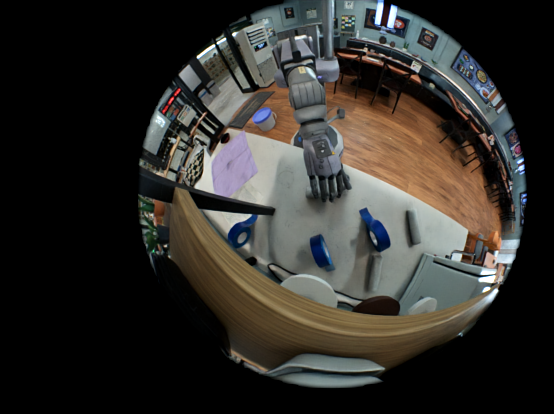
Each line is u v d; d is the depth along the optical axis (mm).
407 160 1397
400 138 1471
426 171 1366
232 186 406
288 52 180
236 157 434
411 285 297
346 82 1777
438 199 1281
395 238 364
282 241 367
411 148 1439
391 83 1186
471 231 1130
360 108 1589
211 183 415
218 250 55
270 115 1324
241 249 356
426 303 120
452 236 350
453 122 1073
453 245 340
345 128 1495
